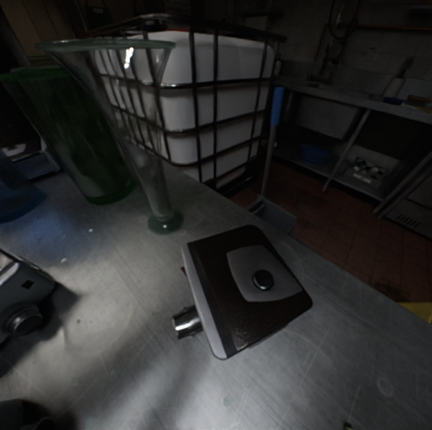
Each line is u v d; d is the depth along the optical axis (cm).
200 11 196.6
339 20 131.7
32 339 15.4
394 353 15.9
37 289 16.9
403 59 121.1
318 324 17.9
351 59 141.7
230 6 177.6
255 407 13.2
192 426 12.3
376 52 128.9
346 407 13.2
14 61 32.2
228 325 13.0
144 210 29.1
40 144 34.5
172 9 174.1
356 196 174.5
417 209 126.2
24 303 15.6
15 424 10.8
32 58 121.3
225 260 17.2
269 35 85.3
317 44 151.0
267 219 81.3
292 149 202.0
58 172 36.8
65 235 24.7
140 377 14.2
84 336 16.1
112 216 27.9
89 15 129.1
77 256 22.4
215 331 12.6
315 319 18.3
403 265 117.4
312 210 155.5
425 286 106.0
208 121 95.2
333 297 20.0
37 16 111.7
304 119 152.1
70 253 22.6
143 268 21.8
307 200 165.3
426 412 12.8
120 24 64.5
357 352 16.0
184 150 98.0
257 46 93.0
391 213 141.3
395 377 14.5
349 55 141.0
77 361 14.6
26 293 16.0
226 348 11.9
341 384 14.3
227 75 86.0
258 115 125.7
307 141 212.8
